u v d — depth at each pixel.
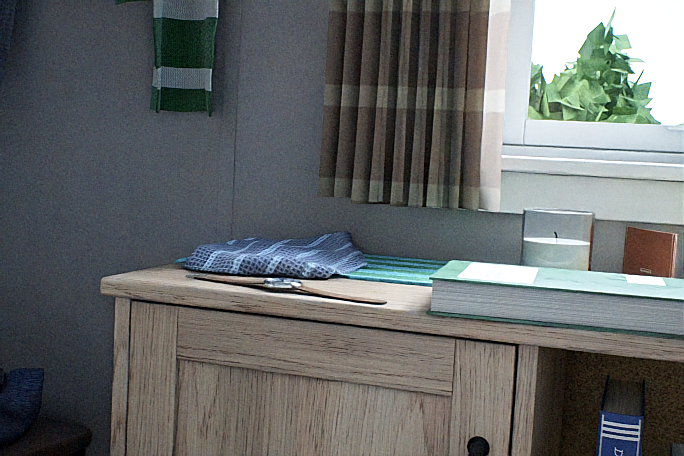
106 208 1.400
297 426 0.901
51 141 1.424
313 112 1.281
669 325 0.773
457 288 0.817
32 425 1.278
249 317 0.901
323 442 0.893
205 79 1.275
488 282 0.807
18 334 1.467
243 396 0.918
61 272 1.433
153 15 1.235
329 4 1.162
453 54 1.130
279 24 1.289
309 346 0.883
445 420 0.852
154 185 1.370
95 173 1.402
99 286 1.413
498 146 1.106
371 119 1.166
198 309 0.919
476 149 1.115
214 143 1.334
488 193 1.133
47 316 1.447
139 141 1.374
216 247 1.056
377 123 1.153
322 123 1.278
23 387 1.210
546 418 0.951
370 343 0.862
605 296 0.785
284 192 1.303
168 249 1.370
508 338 0.808
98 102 1.392
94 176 1.403
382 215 1.259
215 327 0.914
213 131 1.333
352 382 0.871
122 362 0.951
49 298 1.444
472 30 1.133
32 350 1.461
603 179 1.150
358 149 1.163
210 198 1.342
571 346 0.791
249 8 1.302
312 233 1.293
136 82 1.369
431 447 0.858
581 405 1.170
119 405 0.956
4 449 1.174
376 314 0.846
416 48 1.147
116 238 1.397
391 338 0.855
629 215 1.142
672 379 1.133
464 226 1.223
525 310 0.803
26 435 1.233
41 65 1.421
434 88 1.145
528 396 0.821
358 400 0.878
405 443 0.866
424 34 1.129
